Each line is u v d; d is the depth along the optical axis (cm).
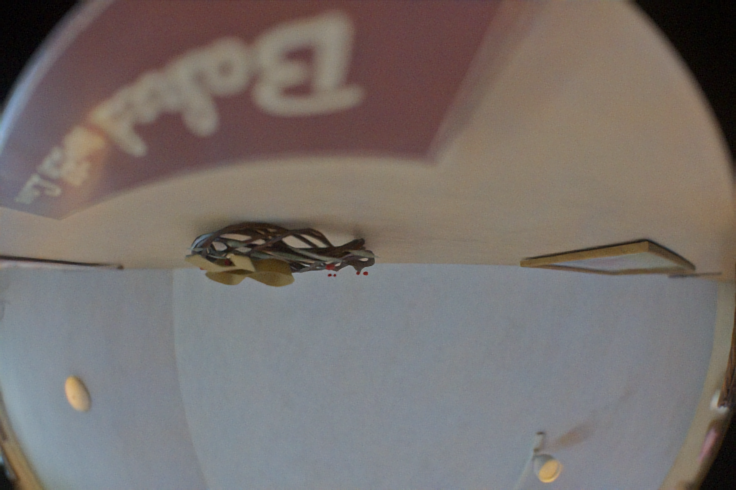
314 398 100.9
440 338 83.6
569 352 65.4
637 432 43.5
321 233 36.9
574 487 54.5
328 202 24.7
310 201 24.3
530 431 68.8
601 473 49.1
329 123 8.8
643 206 10.7
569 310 66.2
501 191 17.9
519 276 73.9
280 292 106.8
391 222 32.2
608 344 58.1
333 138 10.0
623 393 52.0
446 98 6.6
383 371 90.6
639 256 25.0
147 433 126.5
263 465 113.9
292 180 18.8
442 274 83.7
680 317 37.5
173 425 137.0
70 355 99.1
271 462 111.5
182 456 136.7
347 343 95.7
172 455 133.2
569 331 65.9
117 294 123.7
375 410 91.4
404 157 11.5
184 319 135.9
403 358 88.1
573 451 59.1
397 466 87.3
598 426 55.6
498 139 10.7
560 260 40.8
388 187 20.2
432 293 84.9
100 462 96.8
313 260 35.7
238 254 32.8
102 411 109.4
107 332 118.9
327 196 22.9
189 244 47.6
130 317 128.3
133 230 29.3
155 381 134.3
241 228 31.2
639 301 51.6
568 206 17.3
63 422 82.5
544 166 12.0
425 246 50.0
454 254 59.1
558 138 8.6
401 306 88.7
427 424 84.0
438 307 84.1
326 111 7.9
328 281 98.7
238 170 16.0
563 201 16.6
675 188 5.5
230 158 11.0
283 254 31.5
